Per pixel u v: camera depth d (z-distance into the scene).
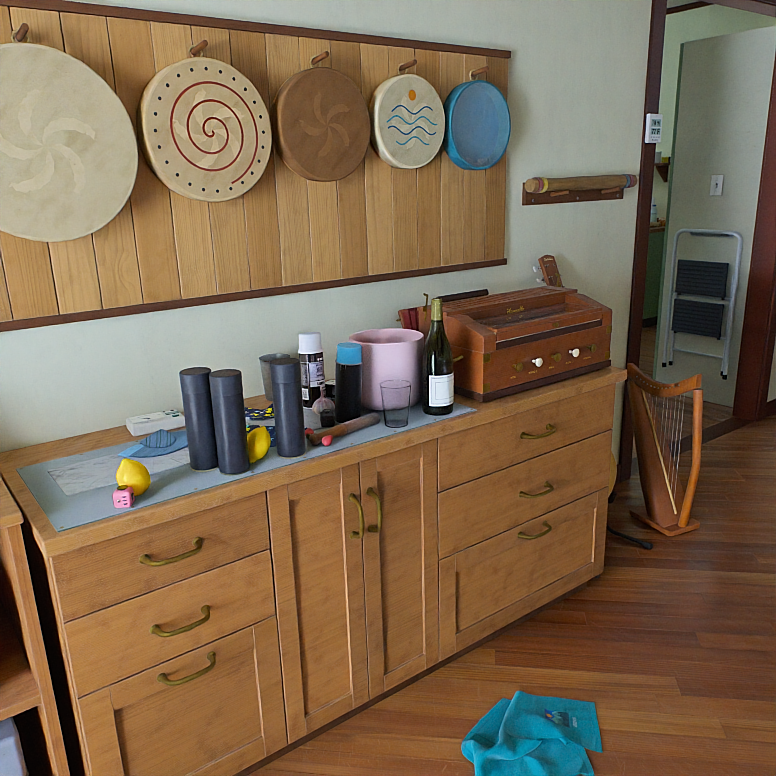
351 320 2.197
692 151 4.172
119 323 1.772
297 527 1.606
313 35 1.891
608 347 2.186
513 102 2.408
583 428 2.175
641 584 2.478
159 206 1.752
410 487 1.794
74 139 1.542
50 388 1.706
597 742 1.791
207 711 1.566
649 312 6.521
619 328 3.058
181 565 1.440
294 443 1.553
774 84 3.609
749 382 4.019
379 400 1.812
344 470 1.643
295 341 2.092
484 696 1.968
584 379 2.104
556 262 2.718
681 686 1.982
